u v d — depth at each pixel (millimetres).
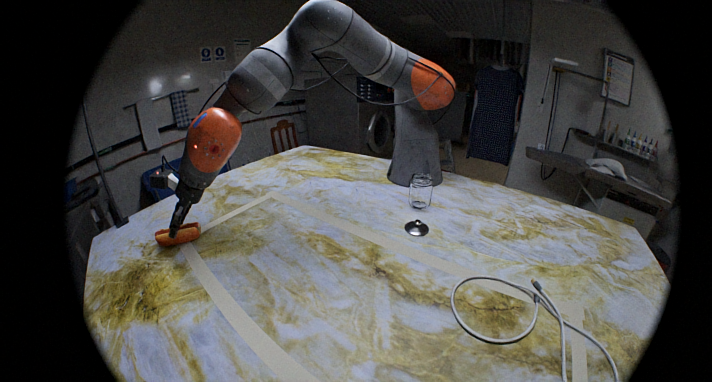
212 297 347
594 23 869
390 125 2757
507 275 406
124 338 211
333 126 2447
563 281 369
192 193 434
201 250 463
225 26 1649
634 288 294
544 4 1057
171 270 390
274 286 388
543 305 327
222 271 410
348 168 972
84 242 533
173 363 214
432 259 461
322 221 593
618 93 1006
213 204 677
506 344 275
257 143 2389
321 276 418
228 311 326
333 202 690
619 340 209
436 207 663
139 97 1203
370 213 631
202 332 278
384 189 776
